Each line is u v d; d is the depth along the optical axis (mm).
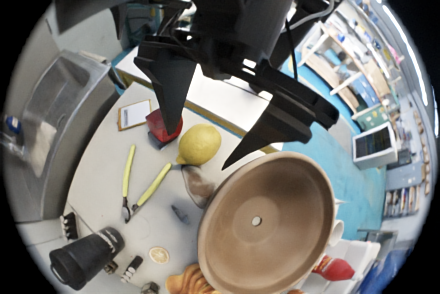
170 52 85
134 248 207
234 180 171
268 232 271
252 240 260
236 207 267
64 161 179
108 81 239
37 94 149
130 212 227
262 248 247
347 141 1584
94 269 73
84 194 207
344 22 861
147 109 297
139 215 235
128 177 247
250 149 93
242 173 175
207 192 280
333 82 1650
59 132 156
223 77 89
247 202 282
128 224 222
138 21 1034
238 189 233
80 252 72
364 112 1478
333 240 230
